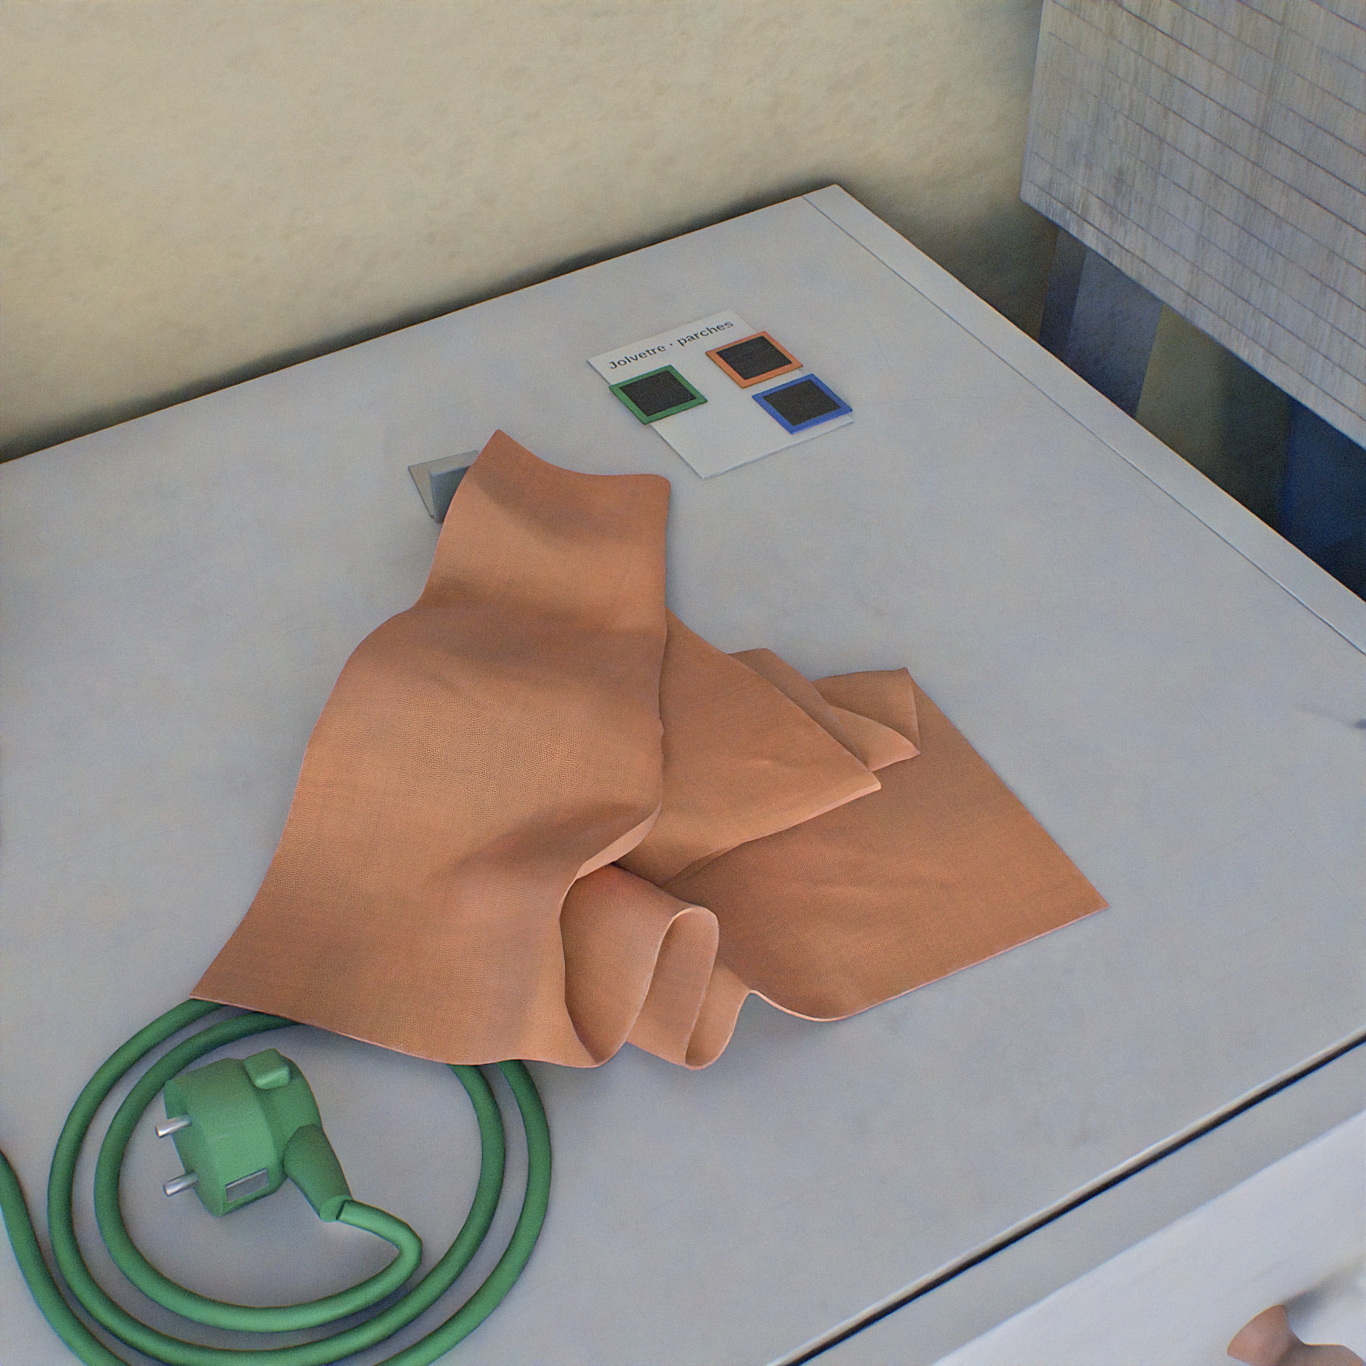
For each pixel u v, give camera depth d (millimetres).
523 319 821
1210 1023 573
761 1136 549
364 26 754
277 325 811
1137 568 709
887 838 621
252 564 717
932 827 624
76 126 720
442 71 782
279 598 704
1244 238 709
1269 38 667
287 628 694
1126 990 581
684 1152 545
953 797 633
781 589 704
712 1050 557
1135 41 723
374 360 802
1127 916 600
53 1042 574
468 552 689
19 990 587
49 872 618
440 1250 526
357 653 643
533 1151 540
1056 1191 535
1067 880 608
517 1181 540
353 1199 537
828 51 871
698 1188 538
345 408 781
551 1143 548
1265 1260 581
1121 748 648
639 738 610
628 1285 518
